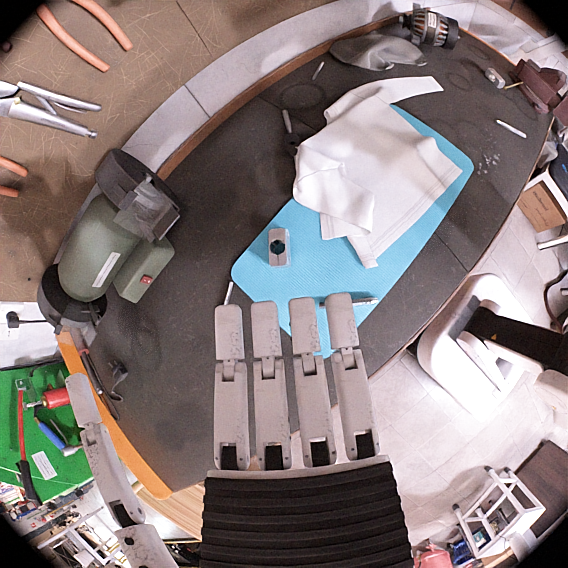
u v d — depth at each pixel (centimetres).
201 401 41.7
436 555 63.7
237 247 42.1
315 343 11.2
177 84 28.9
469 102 33.1
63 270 29.6
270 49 35.7
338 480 6.3
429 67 35.5
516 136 29.9
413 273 35.3
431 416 103.8
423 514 92.5
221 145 44.9
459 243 33.6
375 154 37.2
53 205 27.3
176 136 42.2
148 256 40.8
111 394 47.9
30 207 22.9
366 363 35.9
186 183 46.0
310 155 36.7
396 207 36.0
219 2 17.9
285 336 39.1
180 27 19.1
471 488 86.3
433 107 35.4
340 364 10.7
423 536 87.1
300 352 11.1
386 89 37.5
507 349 45.7
